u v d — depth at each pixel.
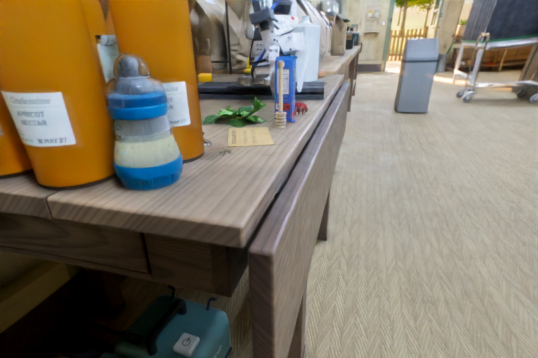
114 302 1.134
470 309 1.148
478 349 1.012
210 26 1.501
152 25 0.331
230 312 1.148
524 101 4.386
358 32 4.856
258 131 0.535
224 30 1.528
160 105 0.313
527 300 1.196
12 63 0.283
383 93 5.426
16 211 0.345
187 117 0.383
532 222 1.663
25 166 0.375
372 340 1.035
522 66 7.812
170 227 0.289
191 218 0.279
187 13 0.358
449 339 1.039
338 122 0.911
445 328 1.076
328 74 1.386
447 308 1.152
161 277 0.397
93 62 0.324
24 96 0.294
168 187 0.338
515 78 6.400
